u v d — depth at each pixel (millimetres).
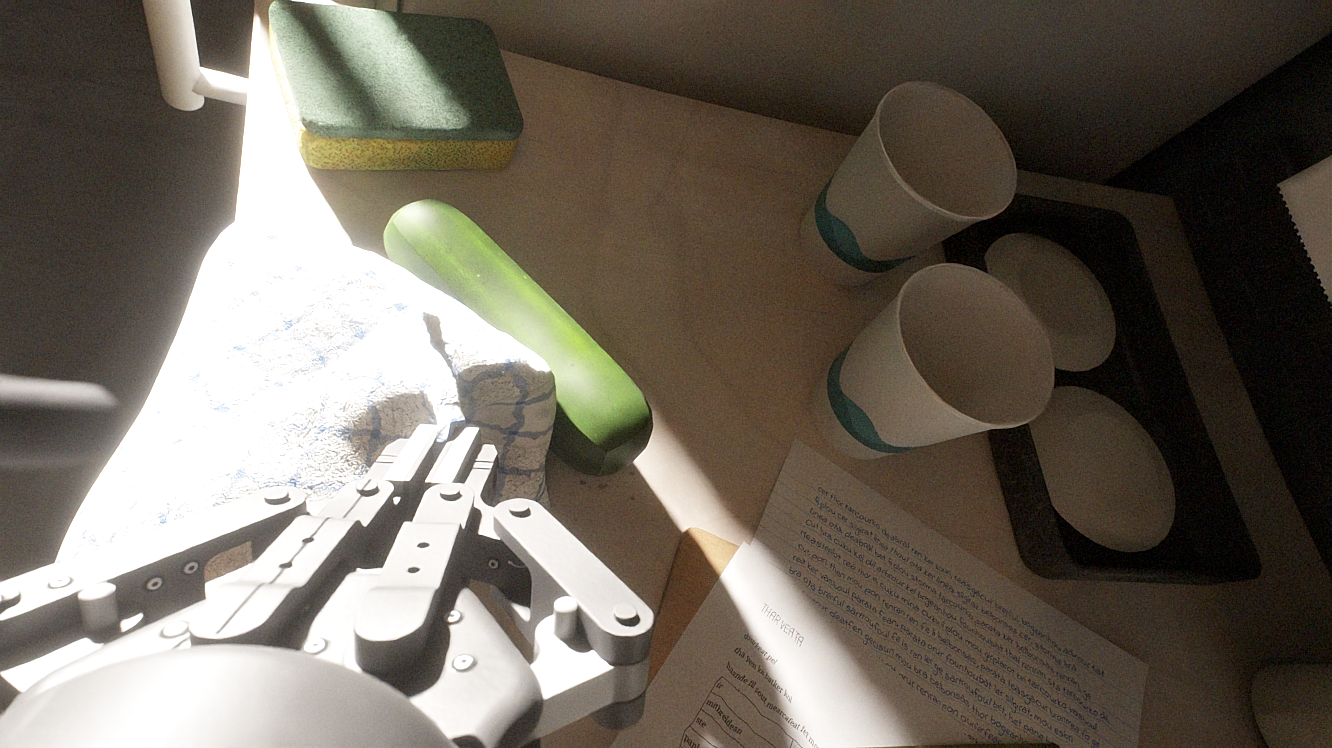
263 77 401
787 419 442
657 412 412
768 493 419
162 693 118
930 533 448
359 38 391
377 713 126
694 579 380
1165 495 503
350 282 345
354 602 177
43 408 67
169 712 116
